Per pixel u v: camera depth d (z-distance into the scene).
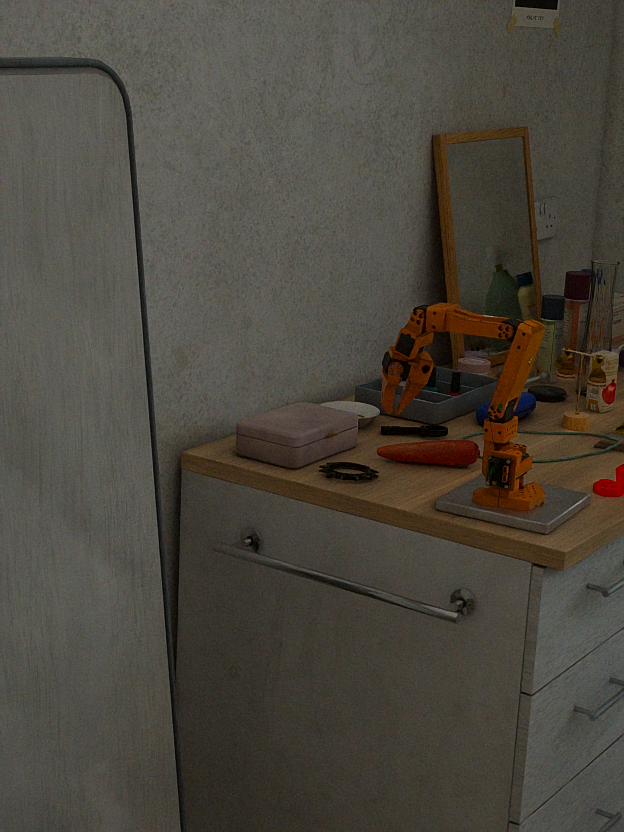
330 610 2.308
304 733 2.384
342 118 2.642
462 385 2.767
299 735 2.390
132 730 1.943
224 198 2.414
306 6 2.496
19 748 1.784
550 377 2.959
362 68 2.664
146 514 1.940
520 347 2.148
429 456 2.397
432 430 2.544
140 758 1.961
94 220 1.825
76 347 1.816
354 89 2.656
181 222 2.338
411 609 2.141
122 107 1.857
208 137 2.353
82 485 1.844
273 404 2.635
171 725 2.012
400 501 2.233
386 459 2.430
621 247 3.557
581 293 2.987
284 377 2.647
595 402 2.764
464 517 2.178
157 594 1.973
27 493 1.774
